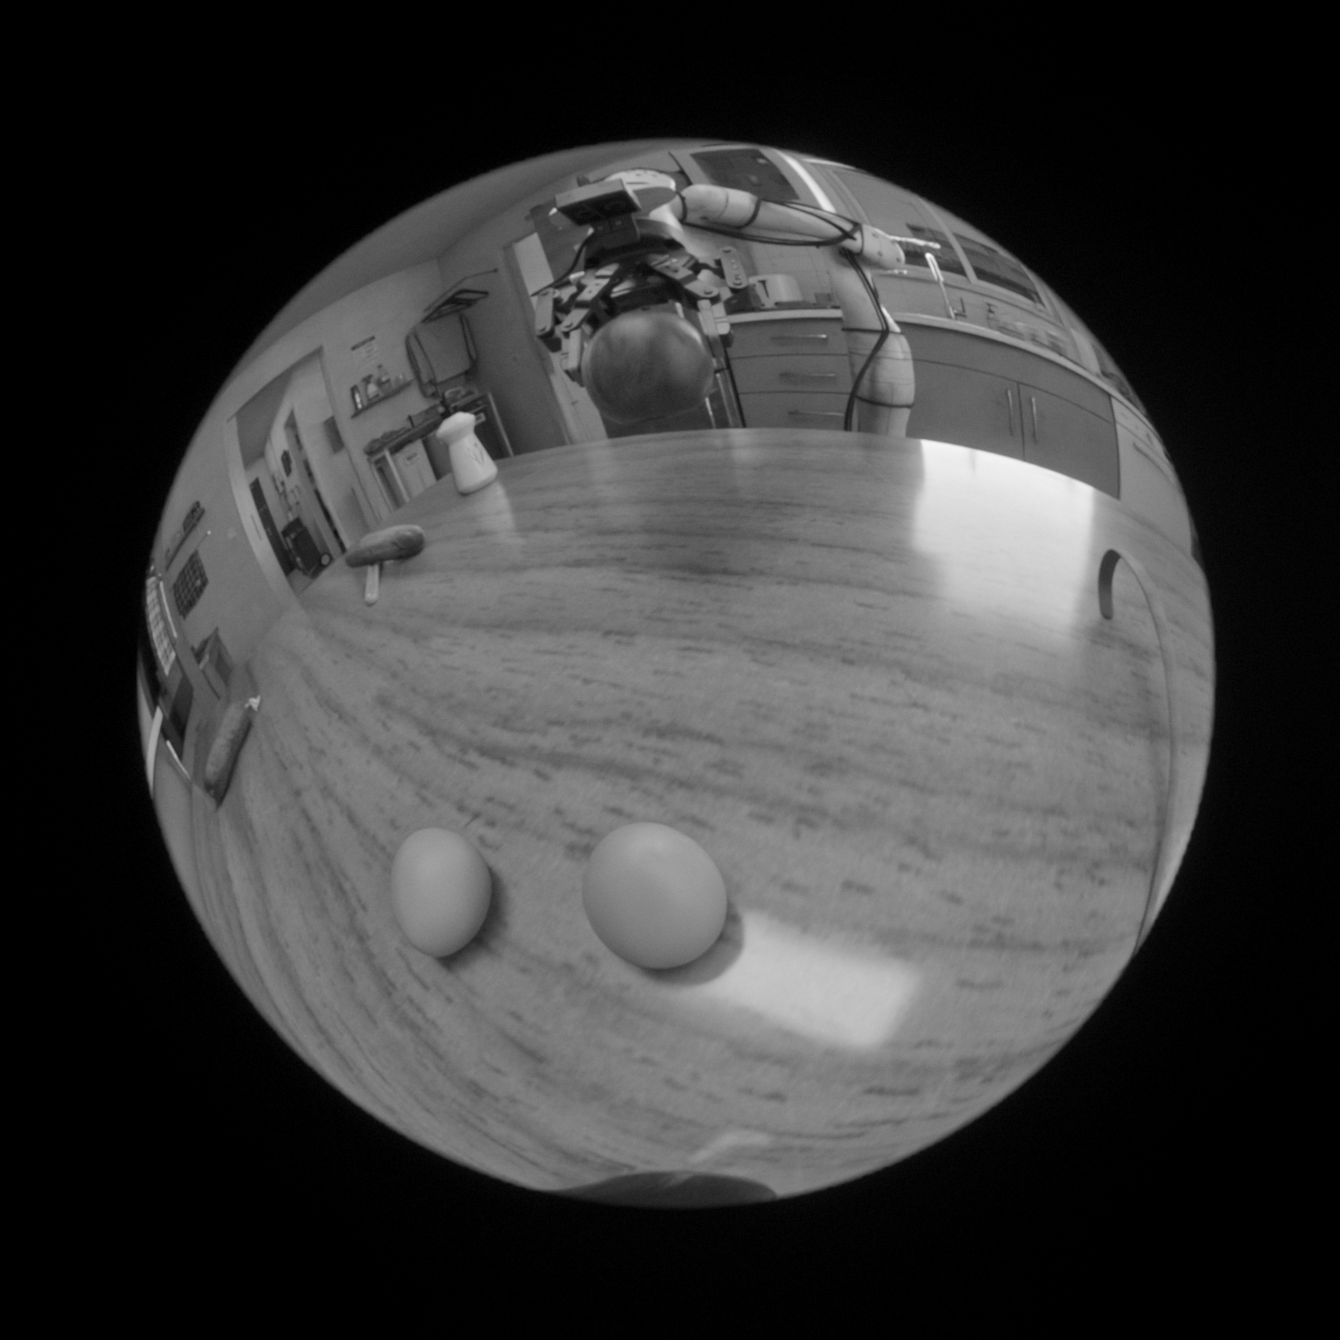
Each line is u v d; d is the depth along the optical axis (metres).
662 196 0.154
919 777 0.162
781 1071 0.096
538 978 0.138
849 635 0.227
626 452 0.561
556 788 0.204
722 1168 0.062
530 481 0.585
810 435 0.468
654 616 0.278
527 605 0.328
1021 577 0.224
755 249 1.308
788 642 0.235
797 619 0.245
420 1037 0.115
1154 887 0.058
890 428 0.542
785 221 0.268
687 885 0.113
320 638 0.441
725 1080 0.098
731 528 0.335
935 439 1.204
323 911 0.168
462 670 0.291
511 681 0.268
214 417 0.766
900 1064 0.083
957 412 1.078
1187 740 0.090
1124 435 0.568
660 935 0.110
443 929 0.131
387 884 0.179
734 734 0.202
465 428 0.588
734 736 0.202
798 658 0.225
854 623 0.233
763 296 1.294
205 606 1.430
